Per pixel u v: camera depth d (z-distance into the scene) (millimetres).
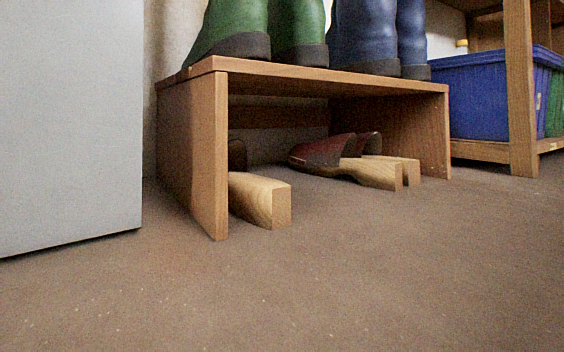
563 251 268
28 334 164
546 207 394
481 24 1435
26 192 245
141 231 307
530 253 263
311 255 257
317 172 581
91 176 274
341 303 193
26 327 170
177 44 612
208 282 215
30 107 249
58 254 256
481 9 1358
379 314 182
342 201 415
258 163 714
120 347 156
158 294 201
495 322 176
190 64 452
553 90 779
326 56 376
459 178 567
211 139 296
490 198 434
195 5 638
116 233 301
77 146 269
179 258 251
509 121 603
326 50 377
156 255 256
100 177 279
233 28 338
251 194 330
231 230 311
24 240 243
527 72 579
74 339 161
